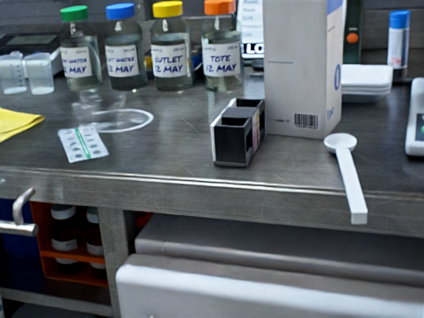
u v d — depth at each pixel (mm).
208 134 672
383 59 906
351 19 849
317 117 614
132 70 868
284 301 536
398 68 799
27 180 640
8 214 1082
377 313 506
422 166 535
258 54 900
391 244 591
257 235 634
